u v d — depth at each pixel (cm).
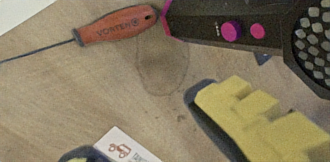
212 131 6.4
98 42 20.8
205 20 17.1
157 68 24.6
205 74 28.1
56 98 20.5
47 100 20.2
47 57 19.2
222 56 28.6
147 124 26.1
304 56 11.1
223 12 15.4
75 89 21.0
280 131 5.3
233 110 6.3
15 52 18.0
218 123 6.4
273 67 34.1
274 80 35.1
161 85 25.4
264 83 34.2
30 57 18.6
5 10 17.0
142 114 25.3
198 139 30.8
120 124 24.3
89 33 18.3
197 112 7.0
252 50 15.9
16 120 19.5
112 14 18.8
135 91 24.1
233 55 29.5
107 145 24.3
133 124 25.1
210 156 33.0
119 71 22.6
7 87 18.5
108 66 21.9
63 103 20.9
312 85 10.8
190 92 7.5
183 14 19.4
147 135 26.5
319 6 9.0
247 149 5.4
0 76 18.0
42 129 20.7
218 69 28.9
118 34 19.1
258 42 13.9
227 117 6.3
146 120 25.8
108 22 18.5
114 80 22.6
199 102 7.2
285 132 5.3
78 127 22.2
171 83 26.0
